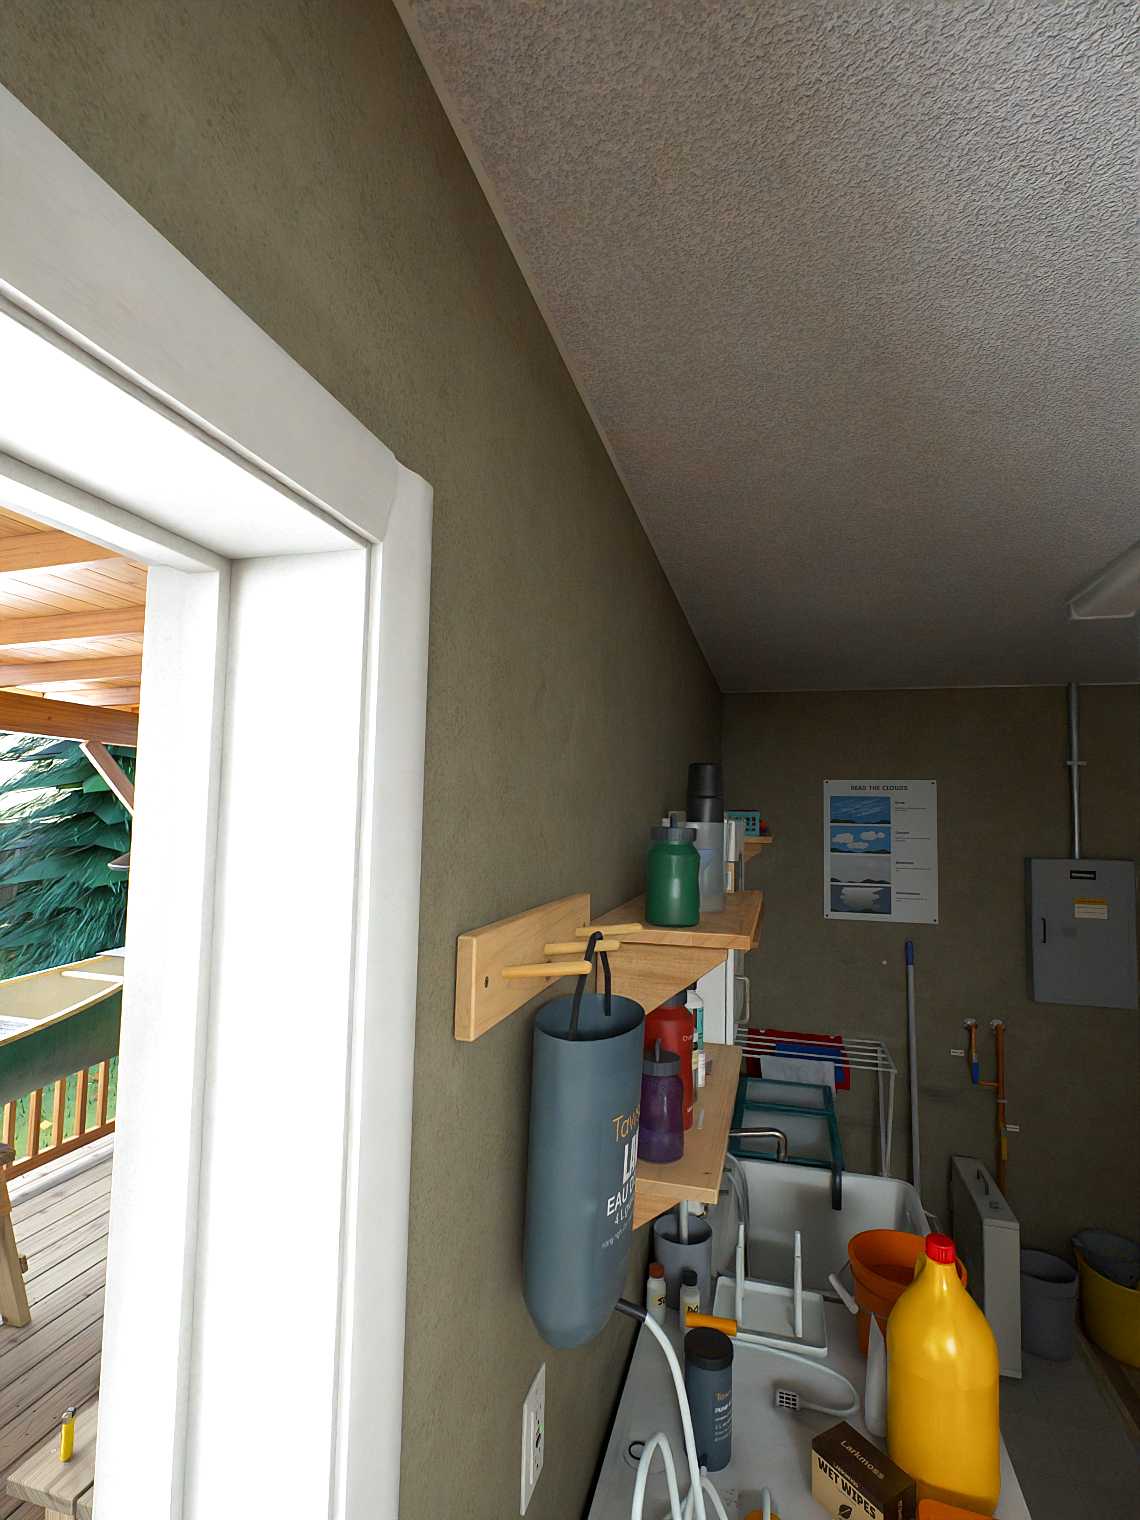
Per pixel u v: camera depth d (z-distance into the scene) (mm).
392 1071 521
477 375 697
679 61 590
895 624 2258
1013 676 3011
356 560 515
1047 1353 2631
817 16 554
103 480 414
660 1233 1594
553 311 886
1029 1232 3048
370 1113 499
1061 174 684
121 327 309
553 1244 715
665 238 771
